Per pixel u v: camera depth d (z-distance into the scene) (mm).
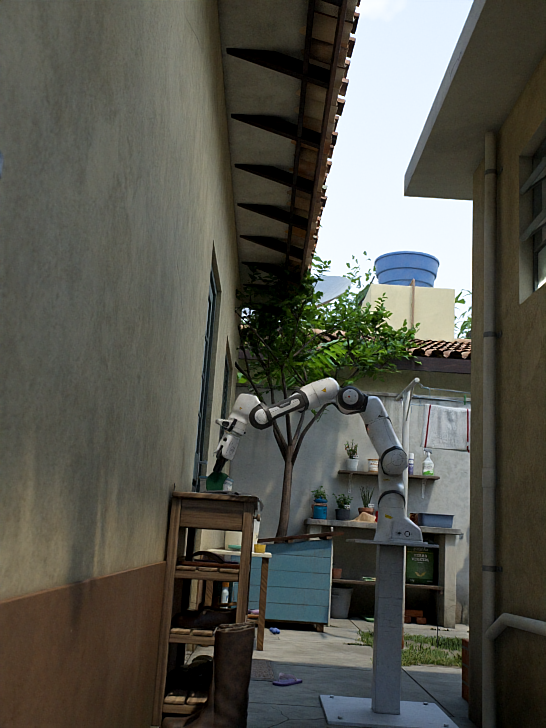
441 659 4765
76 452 1442
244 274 7053
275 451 7663
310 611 5884
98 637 1702
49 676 1313
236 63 3919
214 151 3804
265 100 4231
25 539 1167
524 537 2672
